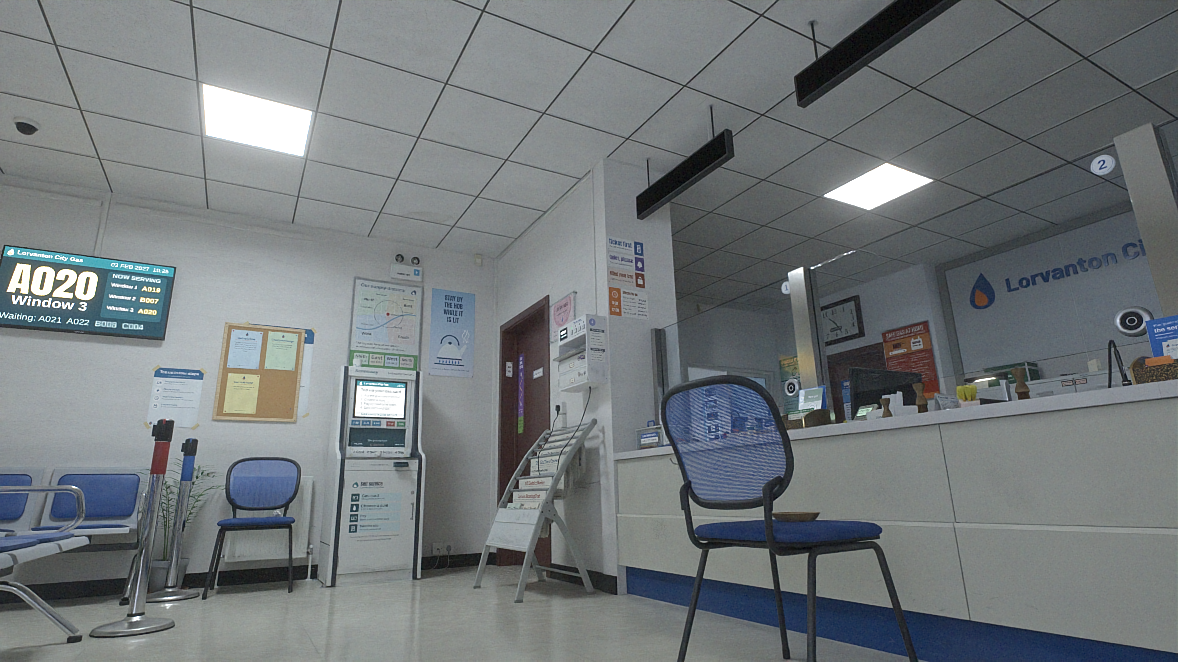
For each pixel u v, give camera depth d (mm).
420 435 4746
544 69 3322
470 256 5822
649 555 3276
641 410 3858
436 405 5318
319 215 4952
